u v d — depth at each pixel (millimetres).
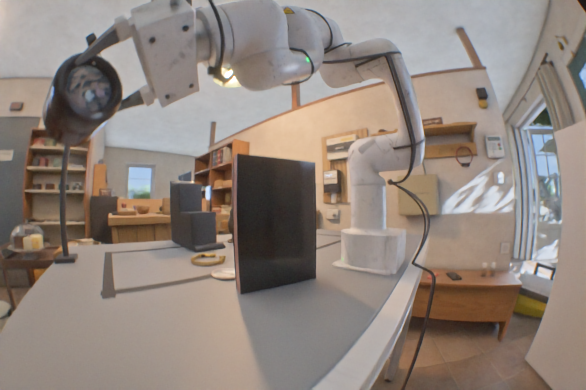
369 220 389
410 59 1632
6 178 654
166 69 145
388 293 257
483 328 825
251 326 194
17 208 813
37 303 98
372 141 384
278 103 2995
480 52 1074
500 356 486
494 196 963
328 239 767
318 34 231
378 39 263
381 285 290
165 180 5304
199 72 1989
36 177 1036
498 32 676
